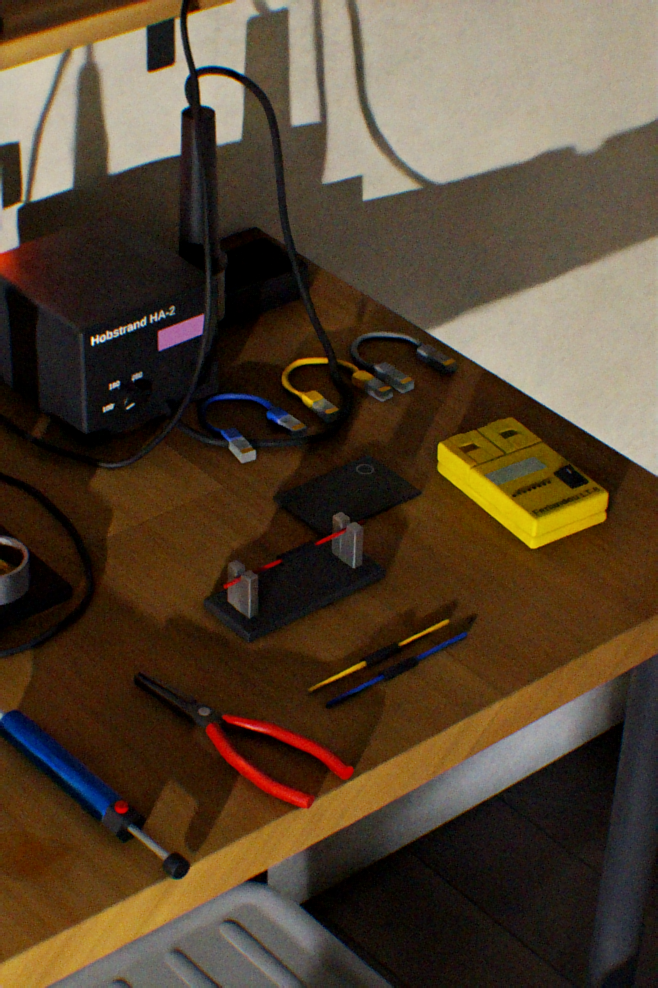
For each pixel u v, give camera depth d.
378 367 1.788
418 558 1.602
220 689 1.480
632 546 1.620
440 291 2.197
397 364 1.809
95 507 1.641
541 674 1.502
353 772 1.419
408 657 1.505
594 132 2.235
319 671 1.498
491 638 1.531
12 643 1.512
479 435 1.683
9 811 1.379
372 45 1.979
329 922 2.490
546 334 2.338
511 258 2.243
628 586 1.582
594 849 2.594
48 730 1.442
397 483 1.670
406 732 1.451
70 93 1.787
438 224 2.149
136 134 1.853
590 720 2.729
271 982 2.087
